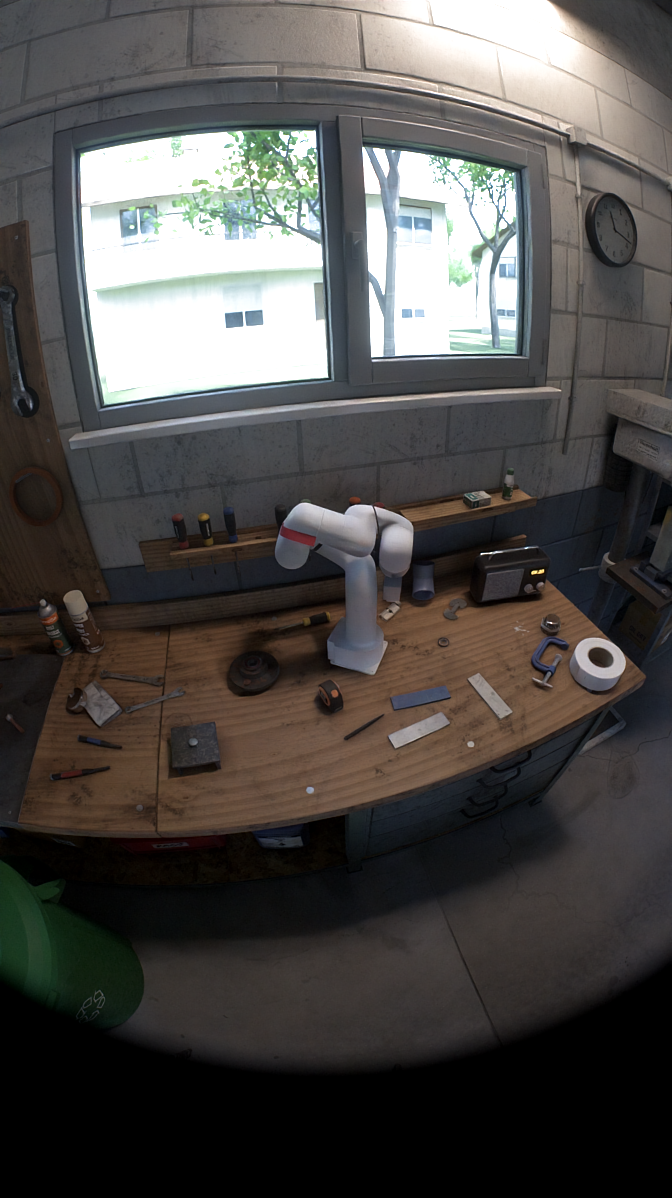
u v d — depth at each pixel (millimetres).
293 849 1052
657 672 1651
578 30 680
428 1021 462
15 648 1034
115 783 680
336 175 834
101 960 482
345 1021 495
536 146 871
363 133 781
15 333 785
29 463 914
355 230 881
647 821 945
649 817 957
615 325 1167
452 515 1147
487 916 807
